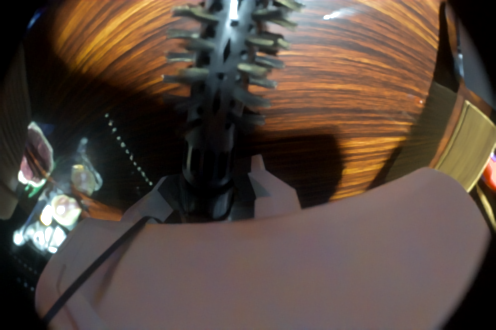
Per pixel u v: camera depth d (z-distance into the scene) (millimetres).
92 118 61
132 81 51
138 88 54
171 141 76
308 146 77
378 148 75
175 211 133
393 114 57
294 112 64
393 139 69
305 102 60
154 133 72
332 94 56
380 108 56
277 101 61
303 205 119
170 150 80
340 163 85
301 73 51
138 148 79
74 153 81
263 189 52
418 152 74
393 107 54
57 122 55
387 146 73
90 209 187
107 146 77
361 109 59
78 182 118
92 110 57
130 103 58
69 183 126
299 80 54
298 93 58
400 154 77
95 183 113
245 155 82
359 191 108
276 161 85
